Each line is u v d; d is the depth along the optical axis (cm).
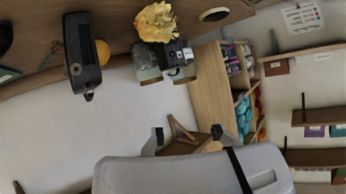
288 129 89.1
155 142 15.0
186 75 72.7
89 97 15.8
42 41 16.5
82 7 14.6
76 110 38.5
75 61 14.4
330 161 51.5
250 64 85.7
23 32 10.8
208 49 59.6
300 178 82.4
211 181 10.3
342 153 48.4
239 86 81.7
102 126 44.2
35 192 20.7
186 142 59.1
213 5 27.8
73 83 14.3
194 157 12.4
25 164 21.5
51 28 14.9
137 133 53.3
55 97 33.8
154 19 18.4
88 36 15.5
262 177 10.7
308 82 72.1
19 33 10.3
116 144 46.7
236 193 9.5
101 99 45.2
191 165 11.6
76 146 36.5
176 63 32.7
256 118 84.7
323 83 63.6
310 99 72.9
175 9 26.2
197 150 52.4
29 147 24.4
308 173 76.5
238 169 10.8
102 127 44.1
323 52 45.0
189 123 73.4
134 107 53.8
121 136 48.6
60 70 33.9
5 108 19.7
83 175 35.8
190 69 69.8
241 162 12.0
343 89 52.0
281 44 80.1
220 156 12.6
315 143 72.3
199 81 67.9
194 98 73.1
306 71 71.6
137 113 54.4
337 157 49.4
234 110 60.2
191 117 74.9
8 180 13.7
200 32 50.8
